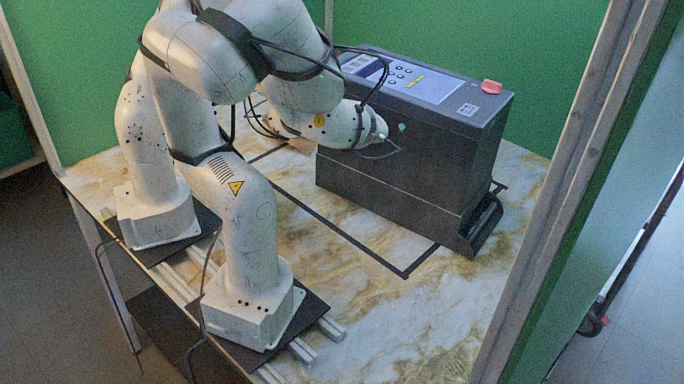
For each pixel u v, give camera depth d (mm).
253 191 641
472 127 824
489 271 950
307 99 637
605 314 1641
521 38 1176
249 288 741
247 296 749
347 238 1007
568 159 231
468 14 1246
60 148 1132
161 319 1444
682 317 1803
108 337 1645
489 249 998
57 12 996
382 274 934
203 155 679
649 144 305
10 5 928
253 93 1487
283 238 1000
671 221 2239
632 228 694
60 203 2173
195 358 1348
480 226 1014
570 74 1132
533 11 1128
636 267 1999
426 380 763
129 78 861
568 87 1149
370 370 774
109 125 1198
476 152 853
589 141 220
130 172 871
